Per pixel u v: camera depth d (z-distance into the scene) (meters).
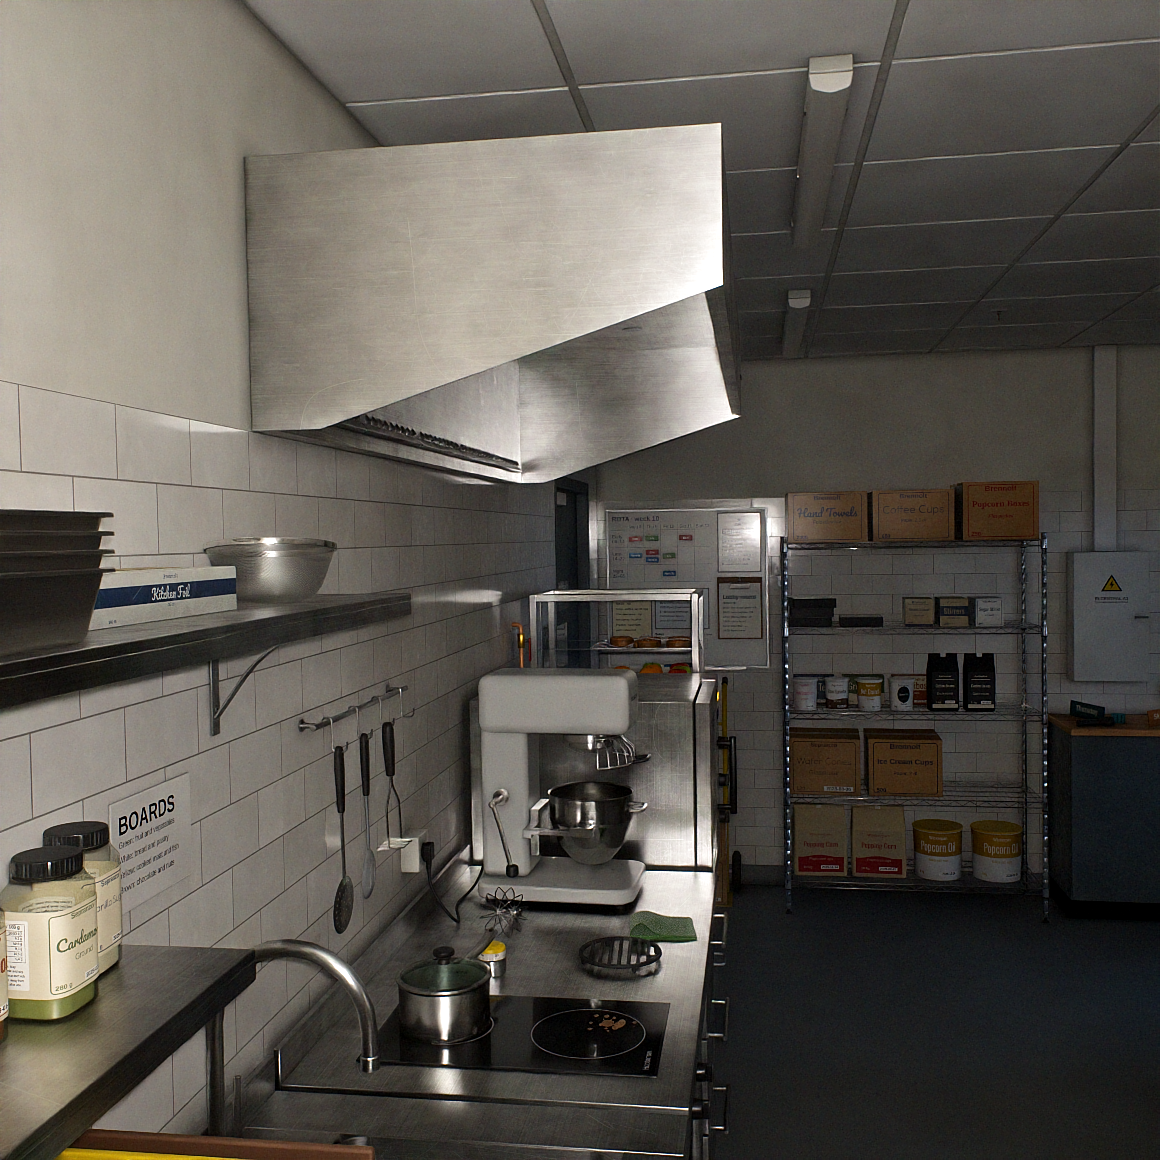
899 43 2.108
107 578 1.177
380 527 2.579
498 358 1.855
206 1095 1.750
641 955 2.527
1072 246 3.644
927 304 4.526
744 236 3.443
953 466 5.778
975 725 5.807
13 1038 1.053
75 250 1.437
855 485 5.855
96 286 1.481
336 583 2.306
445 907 2.878
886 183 2.947
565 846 2.922
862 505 5.460
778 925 5.368
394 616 1.764
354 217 1.883
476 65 2.171
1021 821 5.790
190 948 1.275
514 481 3.806
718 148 1.790
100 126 1.496
